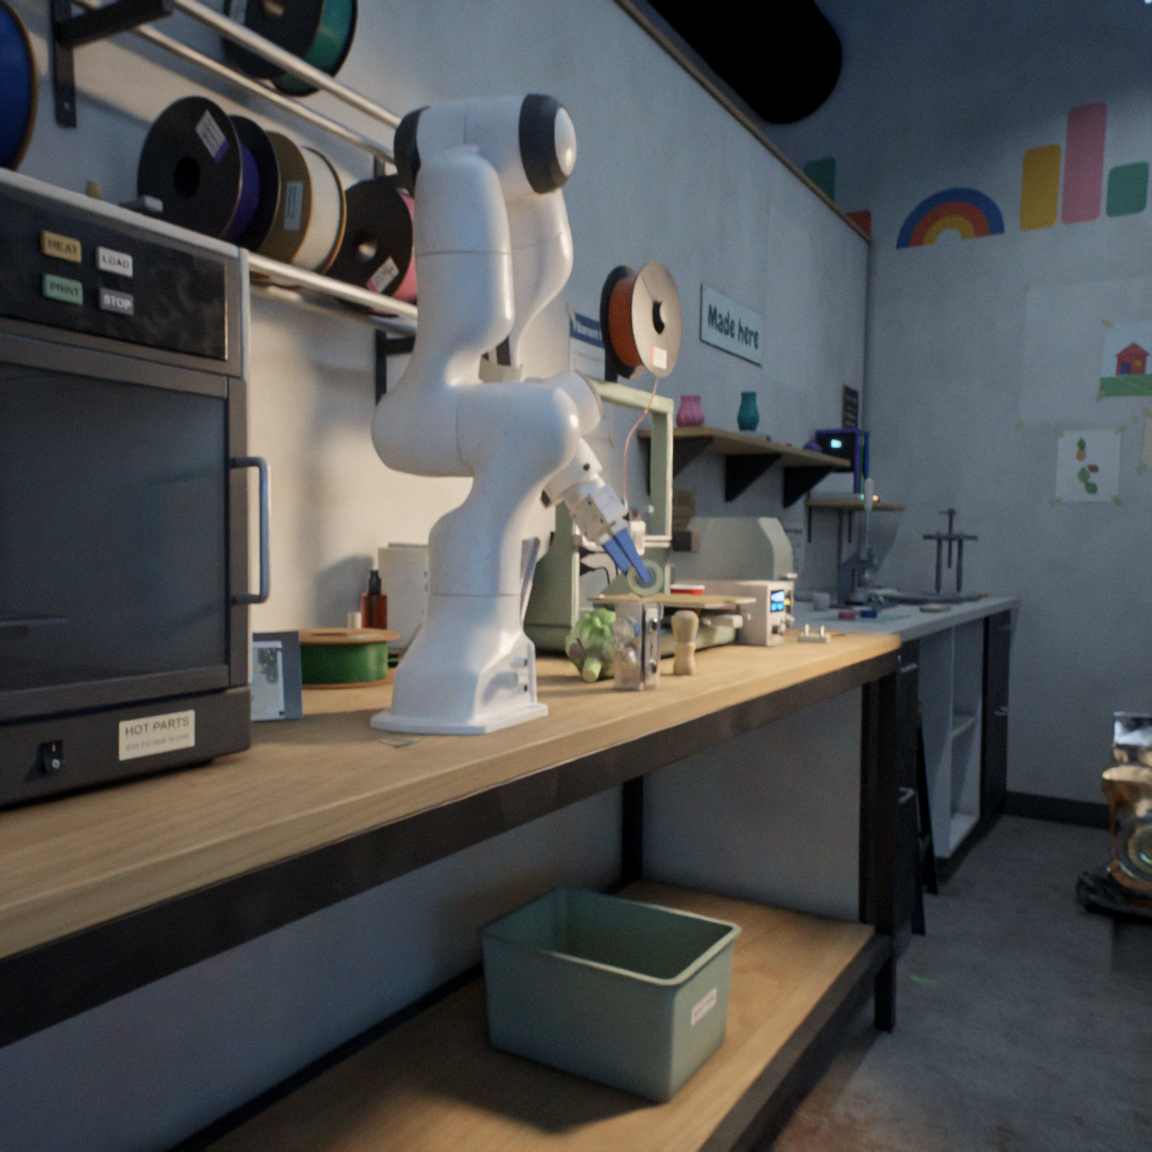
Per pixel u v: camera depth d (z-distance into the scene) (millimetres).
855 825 2438
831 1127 1995
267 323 1627
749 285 3348
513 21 2172
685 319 2943
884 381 4485
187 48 1408
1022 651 4241
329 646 1406
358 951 1858
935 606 3336
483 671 1119
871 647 2141
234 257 916
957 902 3235
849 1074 2188
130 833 718
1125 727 3396
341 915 1817
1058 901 3275
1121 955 2867
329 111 1730
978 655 3787
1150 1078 2224
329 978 1799
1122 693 4067
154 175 1392
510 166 1171
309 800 806
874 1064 2232
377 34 1824
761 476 3199
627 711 1240
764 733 2545
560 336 2370
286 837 757
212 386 886
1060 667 4173
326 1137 1554
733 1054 1807
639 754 1246
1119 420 4042
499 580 1182
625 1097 1665
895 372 4460
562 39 2335
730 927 1857
